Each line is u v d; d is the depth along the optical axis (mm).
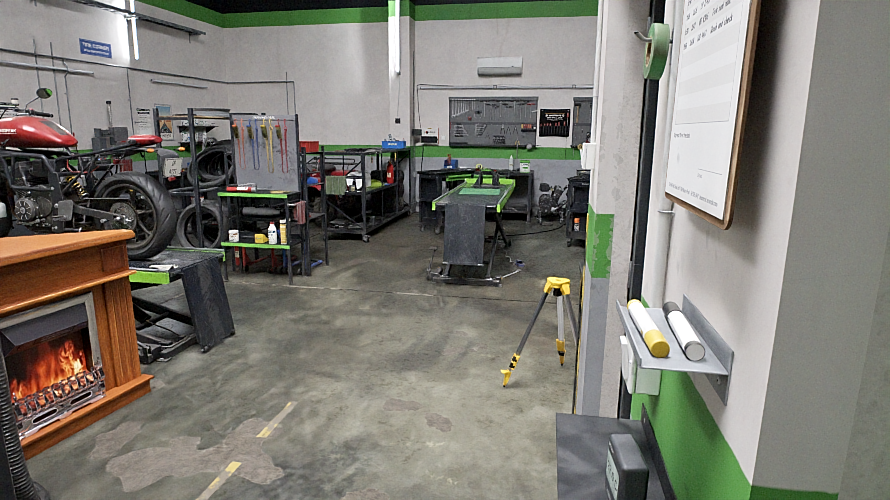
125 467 2407
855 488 380
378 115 10044
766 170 397
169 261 3734
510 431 2743
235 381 3262
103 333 2875
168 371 3384
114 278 2853
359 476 2372
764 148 402
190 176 5987
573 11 9051
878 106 330
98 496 2209
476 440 2661
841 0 322
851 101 332
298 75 10179
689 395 570
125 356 3002
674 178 569
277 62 10205
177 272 3487
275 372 3391
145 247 3692
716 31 450
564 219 9479
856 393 367
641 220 1670
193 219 6130
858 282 353
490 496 2248
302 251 5544
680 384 609
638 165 1855
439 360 3594
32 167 3794
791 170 356
